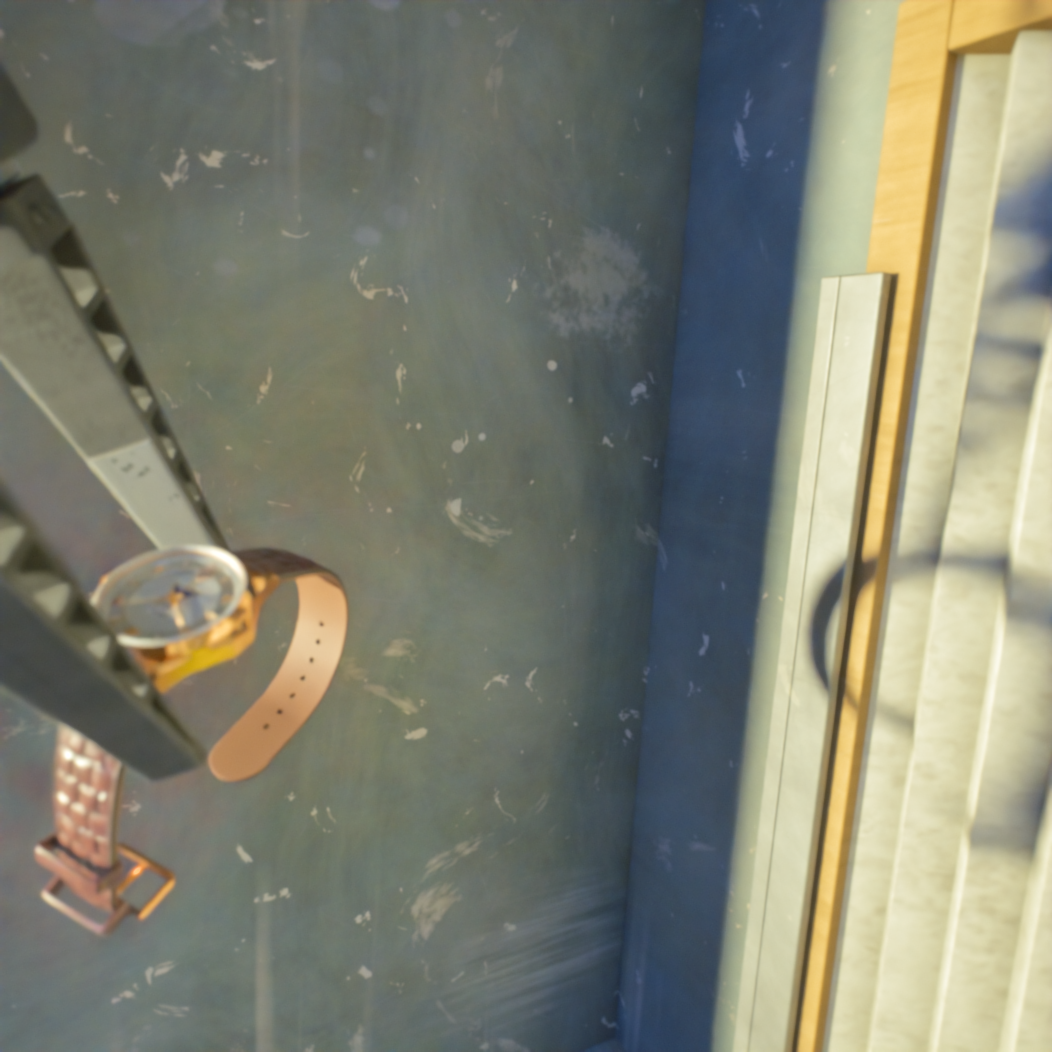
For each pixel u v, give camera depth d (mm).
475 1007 465
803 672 335
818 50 360
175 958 376
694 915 451
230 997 392
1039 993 272
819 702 329
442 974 449
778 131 381
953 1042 300
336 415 367
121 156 310
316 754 391
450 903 444
